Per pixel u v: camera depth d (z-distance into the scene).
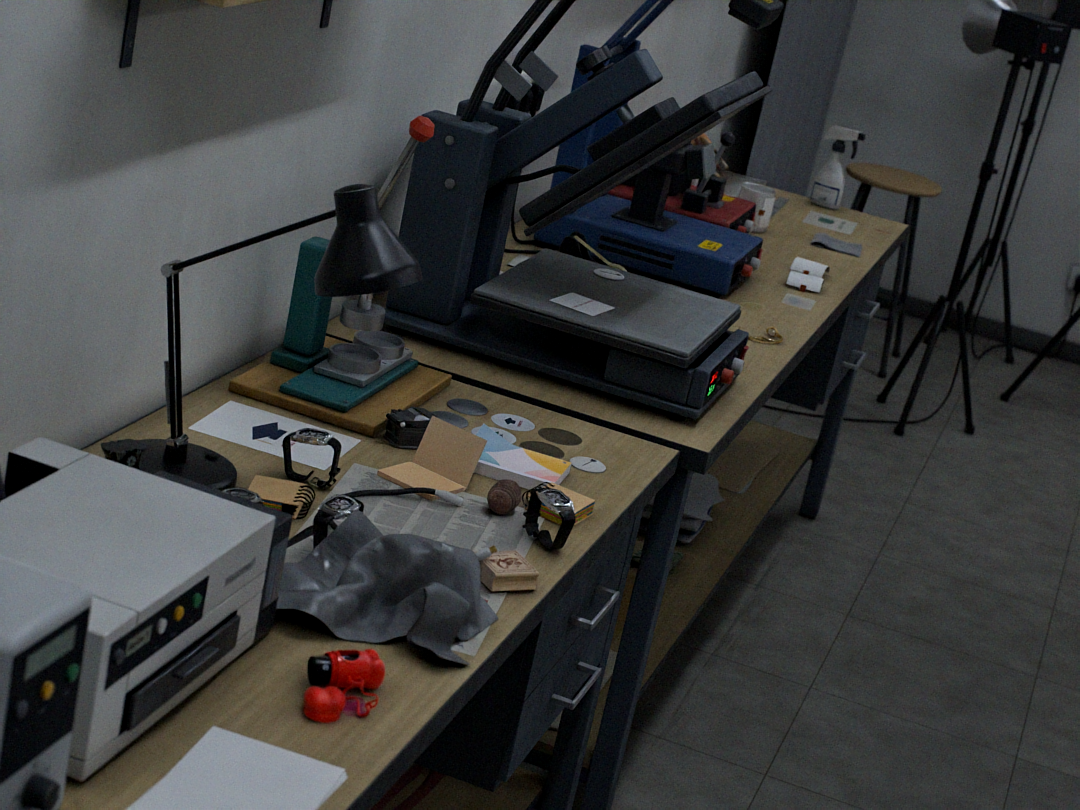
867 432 6.138
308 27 3.045
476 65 3.826
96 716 1.941
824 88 7.129
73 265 2.571
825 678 4.451
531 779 3.372
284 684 2.236
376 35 3.310
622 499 2.965
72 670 1.729
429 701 2.268
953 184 7.386
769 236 4.720
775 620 4.689
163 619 2.018
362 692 2.256
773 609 4.746
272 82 2.980
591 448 3.140
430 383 3.214
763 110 6.149
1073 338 7.382
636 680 3.404
